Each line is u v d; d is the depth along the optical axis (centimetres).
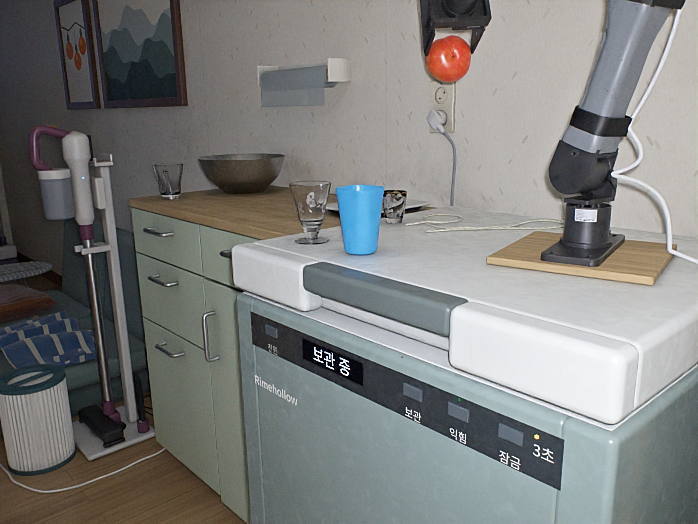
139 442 210.8
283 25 184.1
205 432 167.3
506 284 76.3
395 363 77.0
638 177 114.7
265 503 109.2
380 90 159.5
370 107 163.3
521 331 61.9
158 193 268.6
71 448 201.7
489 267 84.5
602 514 59.1
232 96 211.5
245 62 202.1
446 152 147.1
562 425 60.7
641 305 67.5
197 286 155.2
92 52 291.4
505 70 131.4
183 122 240.5
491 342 64.7
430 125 143.9
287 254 94.1
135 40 255.3
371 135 164.9
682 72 106.0
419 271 83.1
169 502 178.2
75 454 203.8
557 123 124.8
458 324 67.6
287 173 195.9
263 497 109.6
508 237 103.4
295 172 192.7
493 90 134.5
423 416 74.9
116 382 237.0
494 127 136.0
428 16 109.4
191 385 168.6
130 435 211.1
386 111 159.2
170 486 185.7
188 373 168.6
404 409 77.3
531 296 71.4
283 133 193.7
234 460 157.3
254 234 130.3
